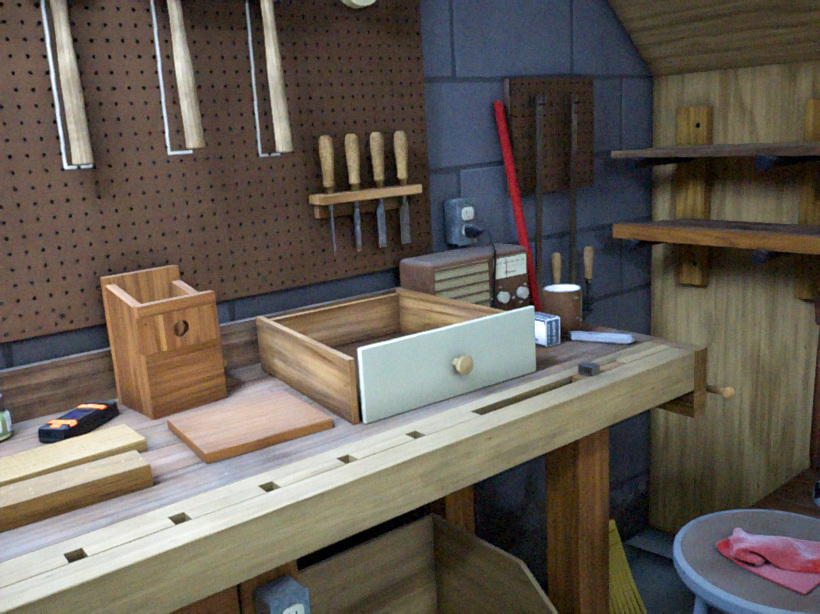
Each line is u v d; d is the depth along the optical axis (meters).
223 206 1.464
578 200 2.115
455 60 1.788
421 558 1.771
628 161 1.987
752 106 2.019
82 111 1.249
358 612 1.679
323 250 1.618
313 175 1.572
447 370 1.273
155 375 1.262
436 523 1.762
